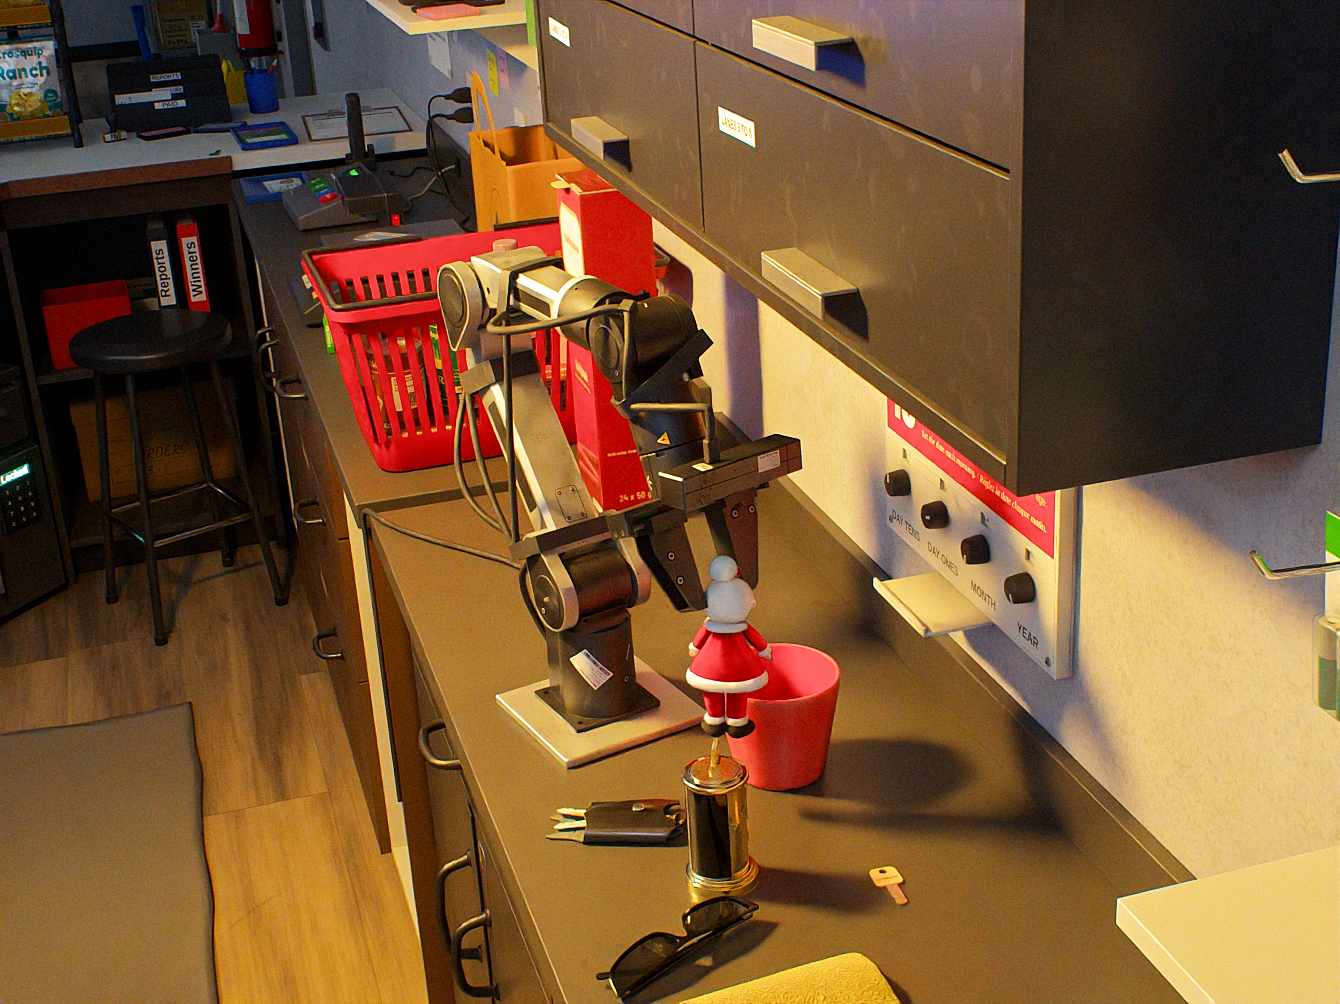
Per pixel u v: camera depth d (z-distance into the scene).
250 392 4.604
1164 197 1.009
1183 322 1.041
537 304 1.579
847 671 1.776
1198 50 0.983
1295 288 1.054
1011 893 1.427
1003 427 1.059
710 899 1.404
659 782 1.608
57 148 4.204
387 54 4.652
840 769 1.610
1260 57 0.995
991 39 0.994
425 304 2.218
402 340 2.475
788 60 1.224
